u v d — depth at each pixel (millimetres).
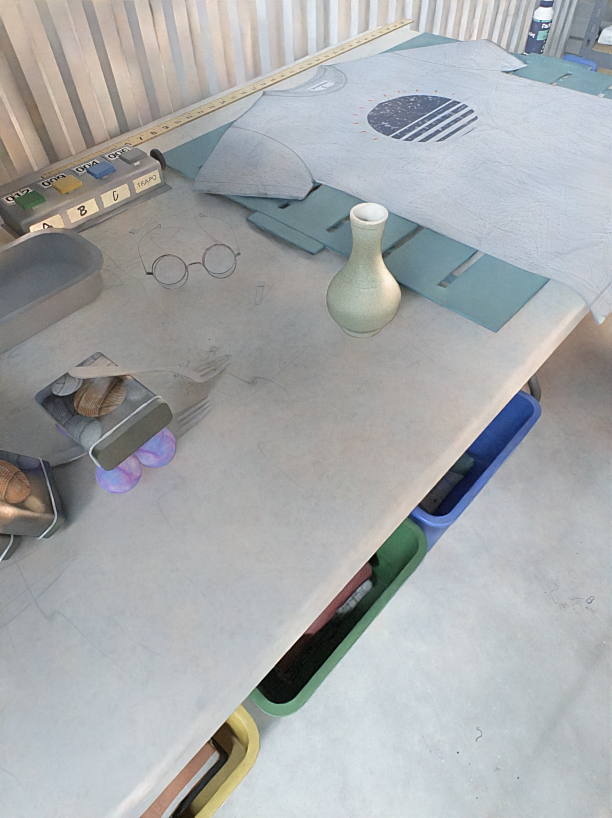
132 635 362
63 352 541
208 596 377
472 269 585
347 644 812
